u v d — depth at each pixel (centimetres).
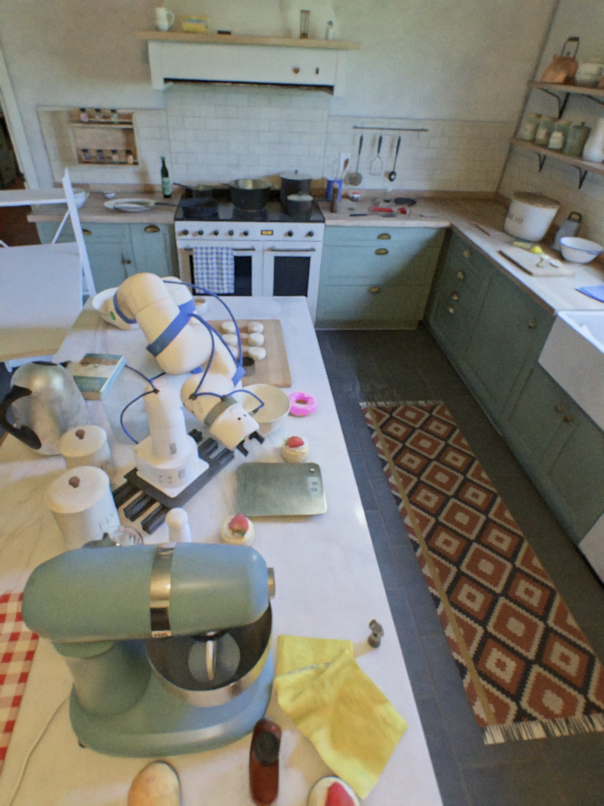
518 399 241.4
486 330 272.0
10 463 117.7
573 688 161.7
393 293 340.3
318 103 308.0
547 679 163.8
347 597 92.5
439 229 311.4
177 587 57.6
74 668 65.2
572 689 161.5
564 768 143.7
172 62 248.3
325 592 93.2
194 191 317.2
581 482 197.5
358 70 298.8
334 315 347.2
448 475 241.2
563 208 282.5
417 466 245.5
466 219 311.6
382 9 279.9
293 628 87.2
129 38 278.9
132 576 58.0
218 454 119.0
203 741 70.0
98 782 68.0
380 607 91.1
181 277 313.6
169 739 69.8
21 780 67.8
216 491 113.0
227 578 59.1
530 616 182.0
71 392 115.1
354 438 261.8
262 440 81.9
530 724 152.8
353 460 247.8
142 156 319.4
